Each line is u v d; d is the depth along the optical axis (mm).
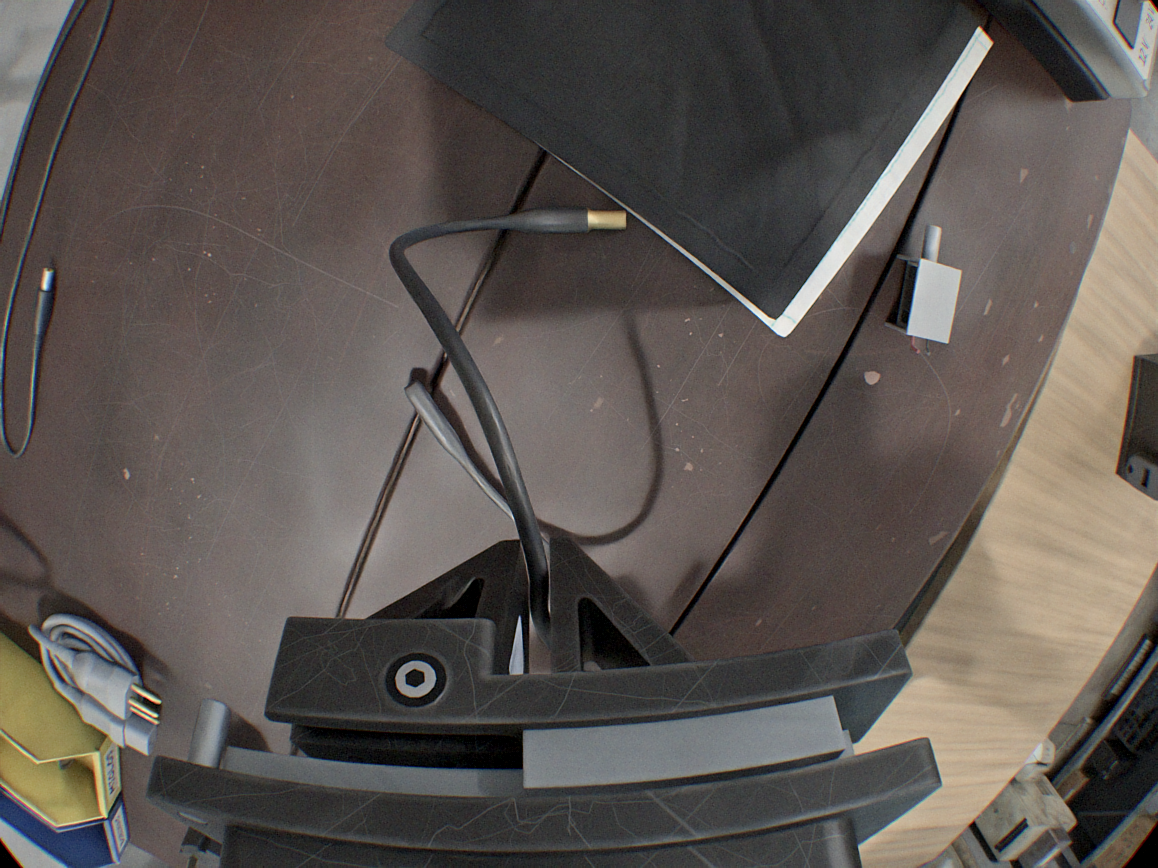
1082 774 1502
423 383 235
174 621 265
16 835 304
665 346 236
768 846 58
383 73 199
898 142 212
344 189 211
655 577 266
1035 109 208
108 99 188
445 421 233
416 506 251
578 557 124
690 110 207
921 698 396
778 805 59
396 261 140
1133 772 1415
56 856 264
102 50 179
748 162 214
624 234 222
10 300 206
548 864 59
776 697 70
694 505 257
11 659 259
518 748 76
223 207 209
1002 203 222
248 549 254
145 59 185
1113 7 134
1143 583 394
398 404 237
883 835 462
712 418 245
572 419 243
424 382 235
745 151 212
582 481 251
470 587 111
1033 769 1356
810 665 73
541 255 223
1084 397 327
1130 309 309
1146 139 953
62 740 243
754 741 68
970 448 257
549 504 253
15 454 229
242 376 230
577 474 250
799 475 255
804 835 58
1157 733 1373
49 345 218
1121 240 294
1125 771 1399
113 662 259
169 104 193
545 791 67
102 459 237
